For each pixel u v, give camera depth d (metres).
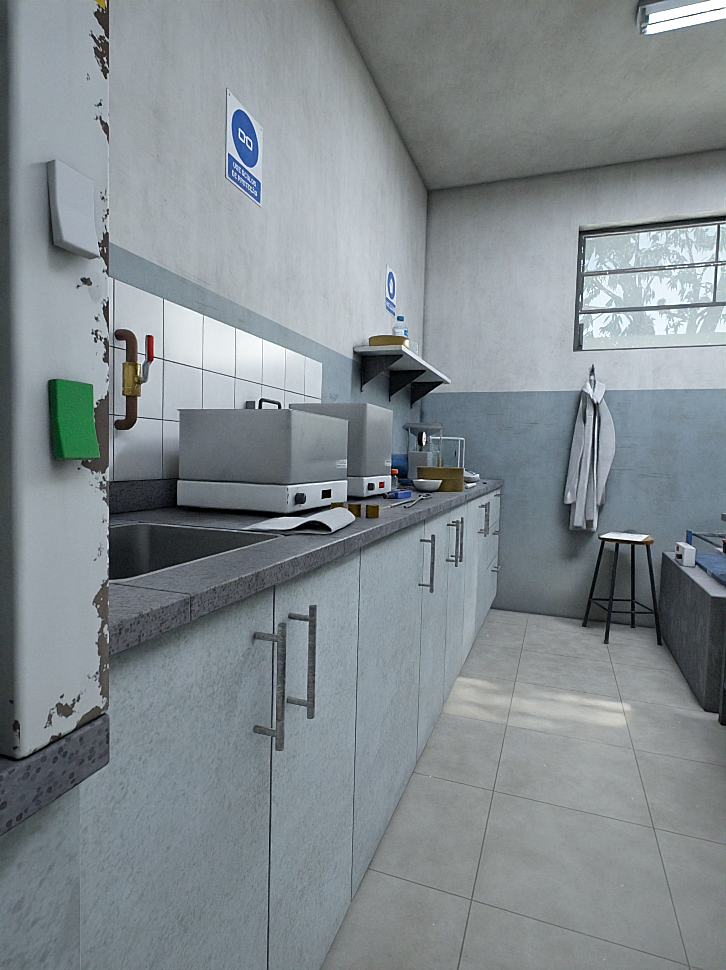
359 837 1.162
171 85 1.349
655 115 2.894
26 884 0.279
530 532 3.650
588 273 3.559
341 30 2.297
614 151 3.240
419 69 2.597
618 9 2.221
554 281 3.530
